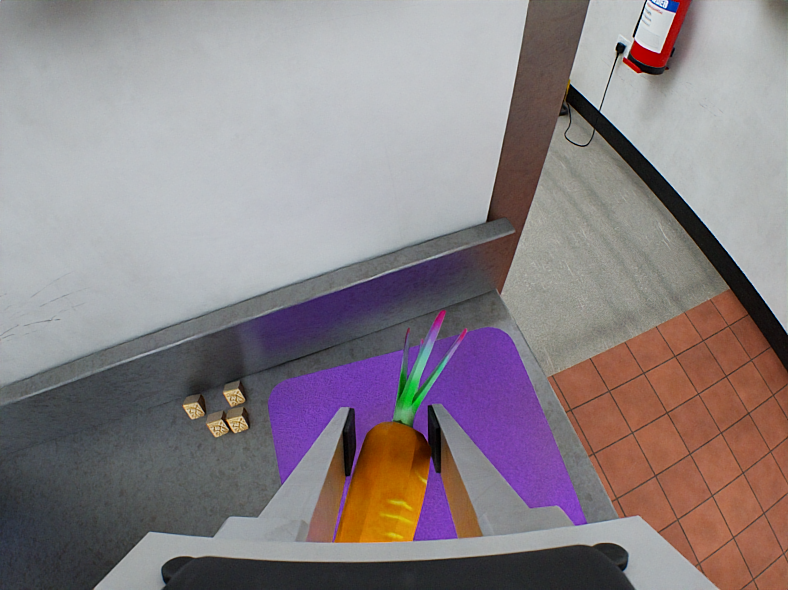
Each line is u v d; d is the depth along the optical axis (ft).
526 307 4.840
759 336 4.454
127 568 0.179
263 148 0.850
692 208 5.073
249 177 0.897
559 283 4.978
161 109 0.694
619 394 4.257
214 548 0.205
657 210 5.505
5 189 0.670
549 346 4.585
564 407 4.234
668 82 4.681
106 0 0.508
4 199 0.684
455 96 0.904
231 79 0.701
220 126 0.771
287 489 0.343
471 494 0.322
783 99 3.303
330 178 0.984
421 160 1.035
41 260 0.837
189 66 0.651
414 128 0.945
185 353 1.182
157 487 1.241
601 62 5.665
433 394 1.359
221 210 0.941
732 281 4.753
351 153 0.944
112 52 0.576
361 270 1.222
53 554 1.117
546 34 0.826
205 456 1.292
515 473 1.220
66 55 0.545
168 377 1.254
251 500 1.221
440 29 0.755
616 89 5.613
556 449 1.246
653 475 3.800
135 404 1.318
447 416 0.549
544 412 1.316
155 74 0.637
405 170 1.046
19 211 0.720
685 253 5.121
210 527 1.179
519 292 4.943
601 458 3.940
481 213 1.302
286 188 0.961
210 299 1.182
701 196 4.858
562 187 5.756
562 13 0.789
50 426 1.239
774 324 4.254
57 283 0.910
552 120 1.058
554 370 4.443
